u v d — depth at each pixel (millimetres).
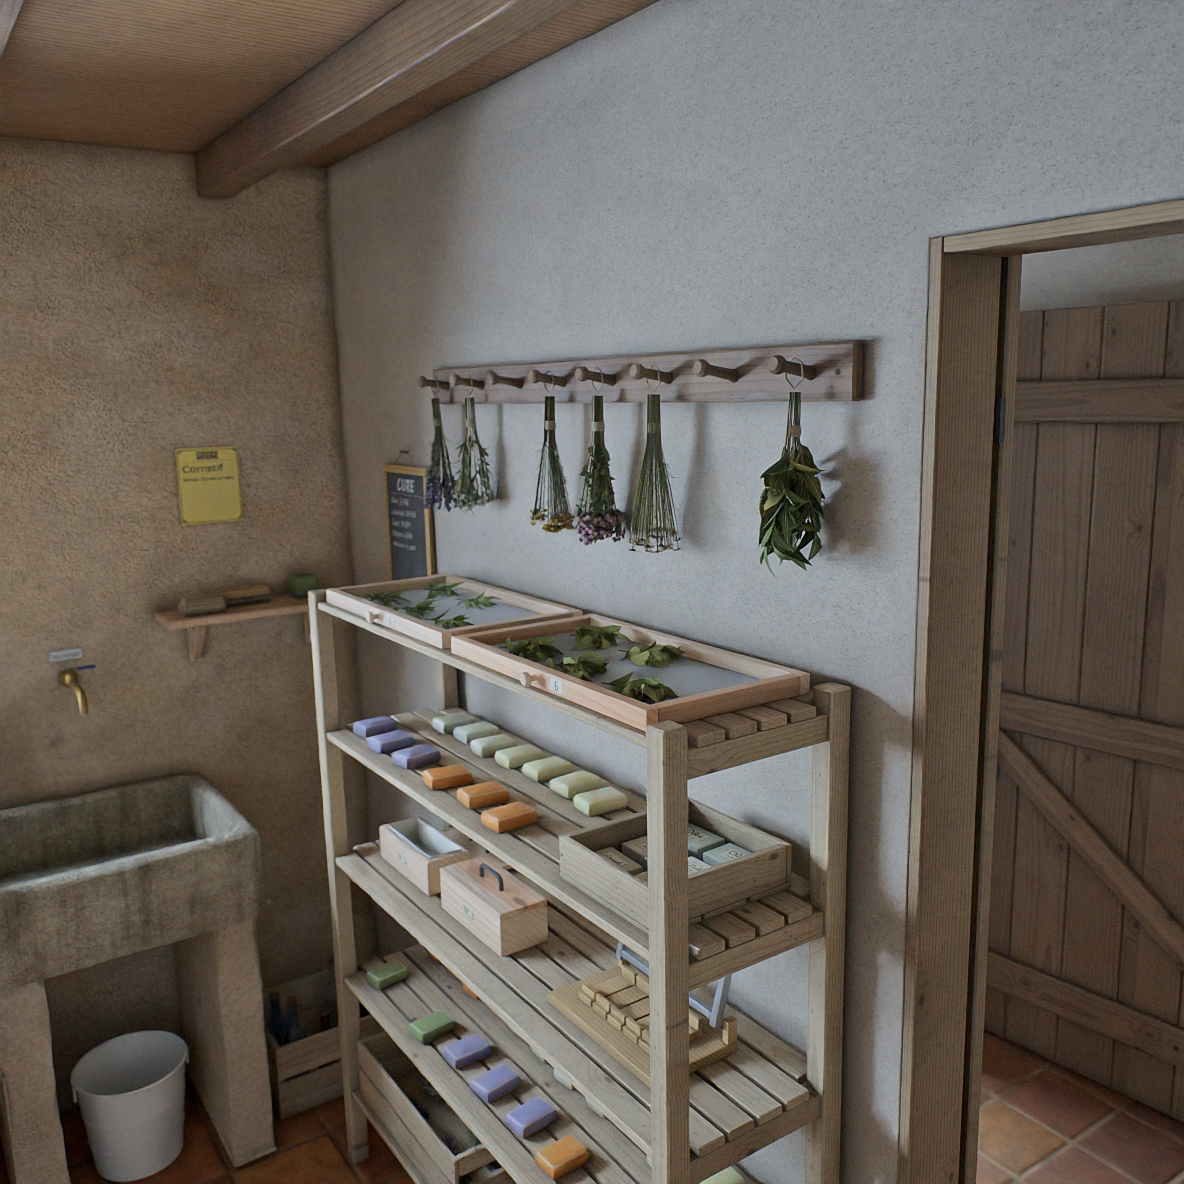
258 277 2851
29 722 2689
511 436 2264
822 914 1575
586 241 1952
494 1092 2068
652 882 1405
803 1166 1767
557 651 1801
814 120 1479
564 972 1961
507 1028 2309
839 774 1541
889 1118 1590
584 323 1991
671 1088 1440
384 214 2642
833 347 1469
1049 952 2909
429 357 2532
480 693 2524
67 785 2760
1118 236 1216
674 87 1704
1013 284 1440
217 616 2745
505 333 2232
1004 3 1225
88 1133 2582
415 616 2125
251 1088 2612
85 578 2716
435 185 2405
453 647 1858
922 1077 1554
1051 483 2728
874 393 1446
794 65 1497
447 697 2581
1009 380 1464
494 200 2202
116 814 2770
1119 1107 2773
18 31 1782
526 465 2226
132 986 2933
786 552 1529
